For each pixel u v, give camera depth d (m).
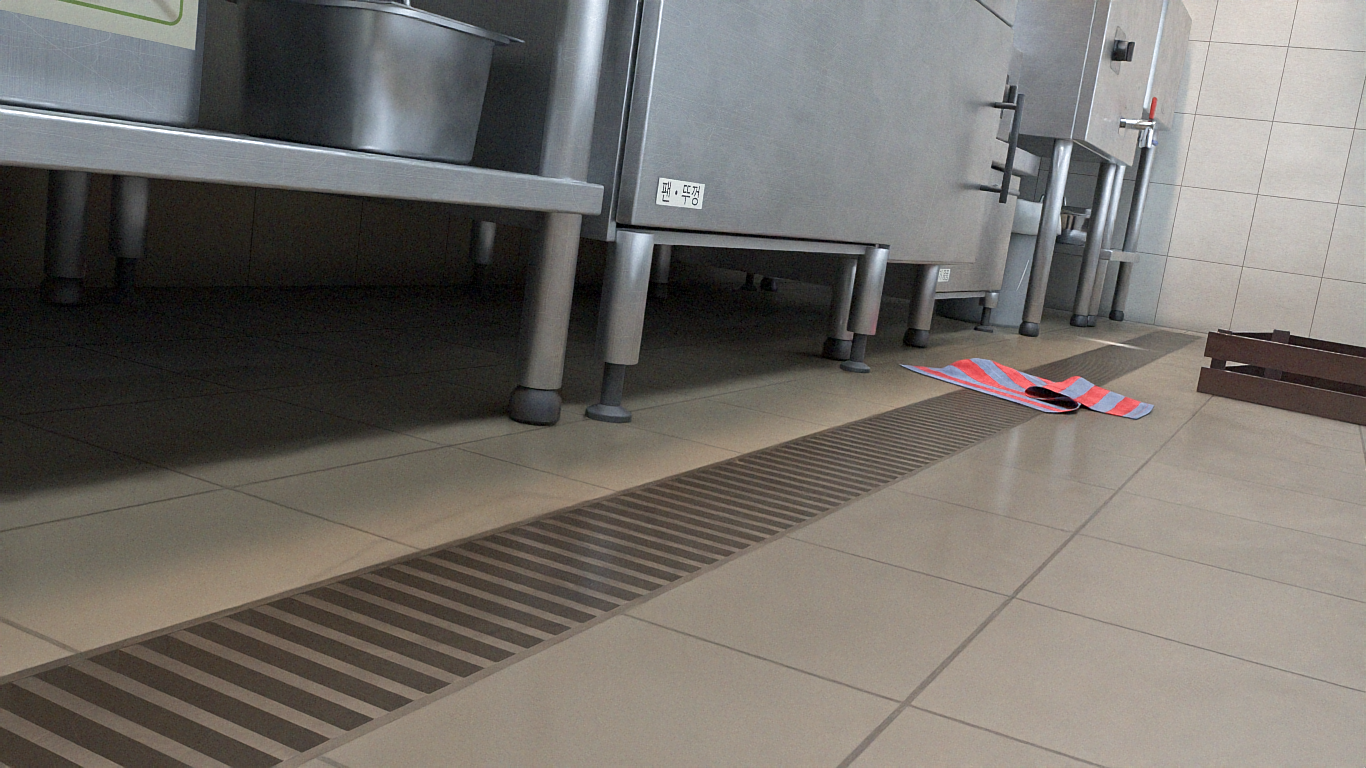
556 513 0.746
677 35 1.014
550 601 0.595
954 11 1.669
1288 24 3.377
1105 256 3.084
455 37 0.915
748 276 2.760
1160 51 3.017
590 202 0.975
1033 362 2.040
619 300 1.032
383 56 0.863
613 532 0.730
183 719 0.429
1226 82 3.458
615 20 0.999
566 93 0.951
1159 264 3.575
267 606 0.539
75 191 1.236
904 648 0.595
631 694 0.497
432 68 0.901
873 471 1.000
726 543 0.746
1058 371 1.958
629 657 0.536
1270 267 3.442
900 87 1.518
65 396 0.871
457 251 1.981
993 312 2.699
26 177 1.313
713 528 0.774
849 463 1.017
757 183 1.206
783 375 1.478
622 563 0.678
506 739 0.444
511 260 2.116
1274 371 2.170
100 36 0.729
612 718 0.473
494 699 0.475
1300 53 3.369
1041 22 2.474
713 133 1.104
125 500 0.657
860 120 1.420
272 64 0.901
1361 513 1.108
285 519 0.662
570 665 0.518
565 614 0.591
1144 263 3.593
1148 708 0.560
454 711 0.460
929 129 1.672
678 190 1.066
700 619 0.596
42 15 0.692
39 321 1.151
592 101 0.961
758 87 1.167
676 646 0.556
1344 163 3.341
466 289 1.880
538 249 0.973
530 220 1.051
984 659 0.595
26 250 1.329
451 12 1.072
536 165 1.044
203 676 0.462
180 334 1.186
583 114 0.957
